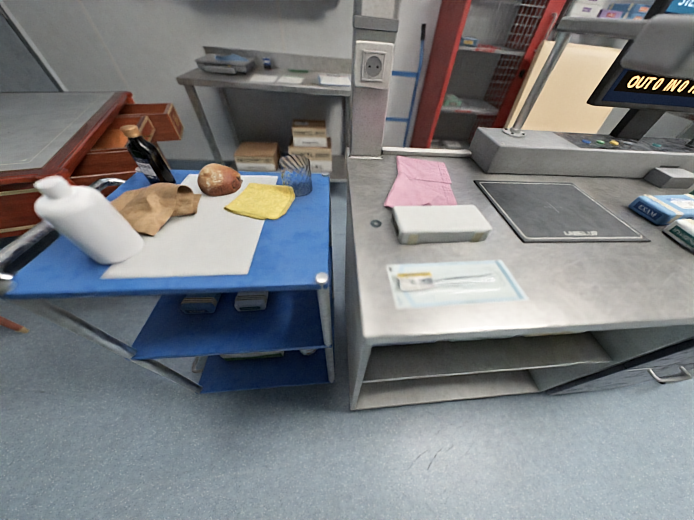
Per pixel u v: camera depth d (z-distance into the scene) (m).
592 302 0.390
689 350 0.611
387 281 0.386
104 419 0.926
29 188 0.772
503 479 0.897
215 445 0.899
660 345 0.635
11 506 0.757
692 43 0.322
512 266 0.433
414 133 2.143
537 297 0.388
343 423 0.978
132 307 1.256
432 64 1.730
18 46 1.469
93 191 0.377
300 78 1.553
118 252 0.418
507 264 0.436
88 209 0.362
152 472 0.836
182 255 0.454
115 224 0.402
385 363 0.681
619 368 0.744
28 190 0.772
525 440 0.988
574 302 0.387
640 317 0.376
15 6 1.419
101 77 1.698
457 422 1.013
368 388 0.972
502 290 0.391
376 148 0.687
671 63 0.342
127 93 1.378
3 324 1.045
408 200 0.551
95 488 0.798
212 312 0.697
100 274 0.411
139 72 1.697
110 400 0.970
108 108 1.180
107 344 0.538
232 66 1.458
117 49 1.598
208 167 0.572
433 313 0.351
